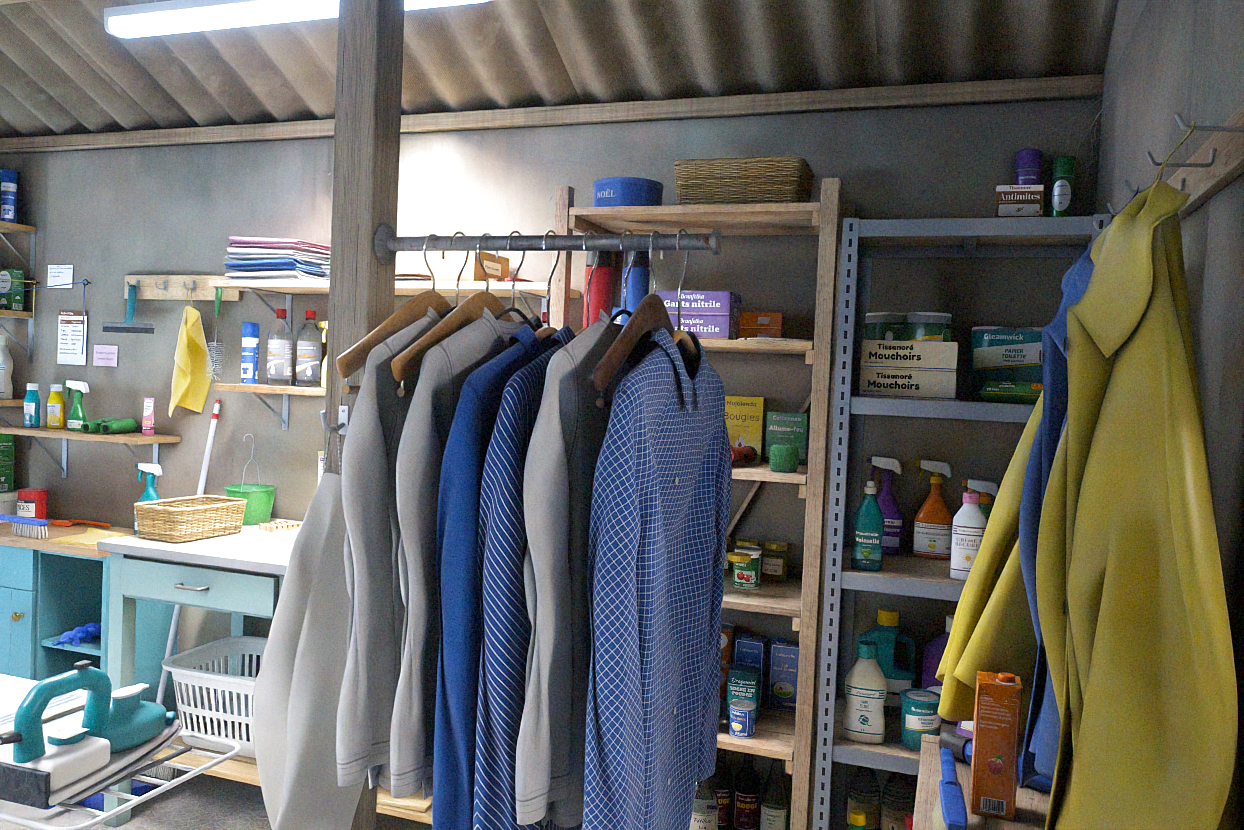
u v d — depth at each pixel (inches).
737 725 99.81
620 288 118.43
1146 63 74.69
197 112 137.00
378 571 46.67
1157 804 39.29
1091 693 41.31
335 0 96.61
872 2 99.57
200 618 141.09
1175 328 40.28
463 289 115.31
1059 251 101.63
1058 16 95.62
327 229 132.62
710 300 100.96
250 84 128.56
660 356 45.71
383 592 47.31
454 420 43.95
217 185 138.81
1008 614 65.85
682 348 52.09
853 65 106.98
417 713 44.92
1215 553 37.49
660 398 46.03
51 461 150.45
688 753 53.62
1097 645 41.40
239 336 137.92
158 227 142.57
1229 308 47.44
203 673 114.48
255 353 130.31
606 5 106.99
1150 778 39.69
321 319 133.19
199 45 125.59
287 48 122.03
